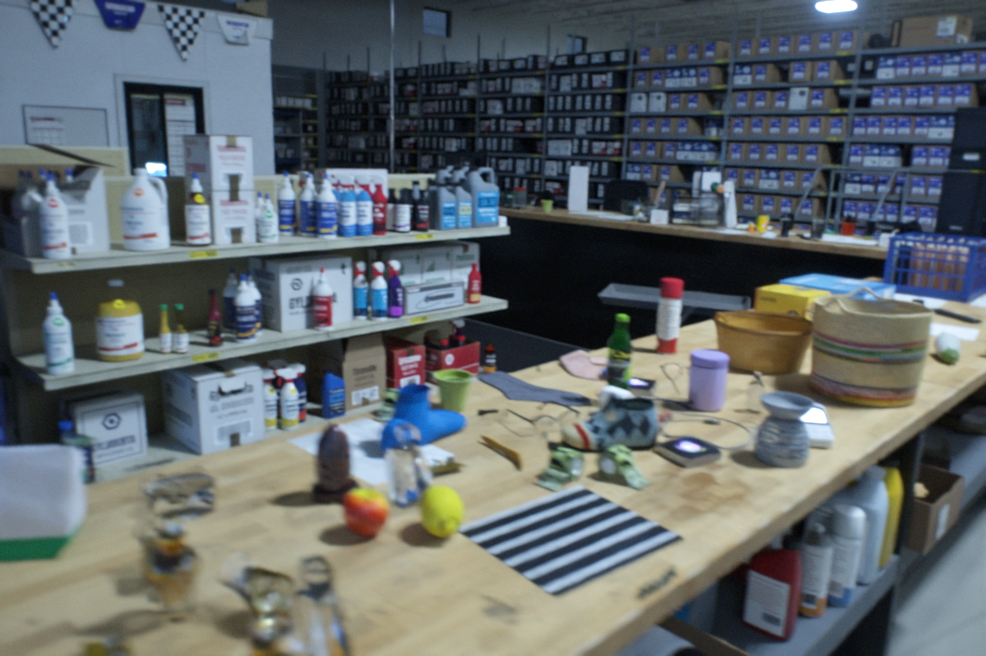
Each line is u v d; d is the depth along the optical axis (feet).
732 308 11.722
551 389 6.629
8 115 17.653
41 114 18.083
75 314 9.983
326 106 38.861
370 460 5.072
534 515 4.368
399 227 11.945
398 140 36.269
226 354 10.110
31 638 3.184
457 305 13.111
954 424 10.003
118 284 9.307
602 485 4.796
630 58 25.880
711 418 6.068
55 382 8.686
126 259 8.994
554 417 5.989
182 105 20.509
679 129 25.041
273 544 3.982
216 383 10.121
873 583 6.334
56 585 3.564
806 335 7.203
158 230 9.306
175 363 9.640
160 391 10.970
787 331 7.915
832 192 21.798
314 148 48.517
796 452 5.128
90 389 10.284
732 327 7.333
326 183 10.880
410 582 3.671
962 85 19.224
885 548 6.487
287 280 10.932
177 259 9.422
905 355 6.278
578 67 27.572
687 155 24.802
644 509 4.490
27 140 17.965
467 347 13.704
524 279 19.521
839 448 5.518
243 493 4.548
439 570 3.782
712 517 4.415
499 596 3.578
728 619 5.772
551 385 6.799
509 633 3.307
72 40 18.297
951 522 7.285
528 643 3.244
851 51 20.917
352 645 3.198
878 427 5.973
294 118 37.096
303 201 11.018
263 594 3.230
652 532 4.212
